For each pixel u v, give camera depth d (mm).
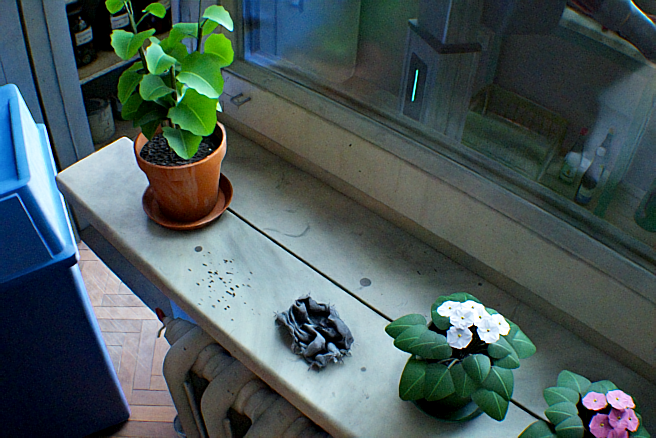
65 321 1056
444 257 725
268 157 861
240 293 663
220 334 624
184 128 609
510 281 672
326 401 563
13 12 1270
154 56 554
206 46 626
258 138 878
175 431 1424
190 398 856
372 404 563
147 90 578
